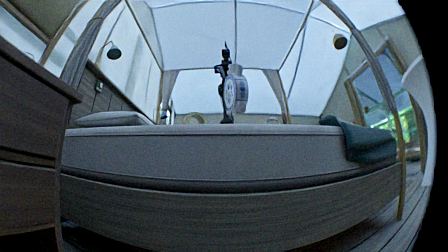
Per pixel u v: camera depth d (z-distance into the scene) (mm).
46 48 480
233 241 302
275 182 346
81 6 595
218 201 337
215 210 333
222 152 397
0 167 103
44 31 420
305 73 2151
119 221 373
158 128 460
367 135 244
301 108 2841
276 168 354
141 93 1831
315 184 317
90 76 804
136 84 1694
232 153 391
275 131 378
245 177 369
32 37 387
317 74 2047
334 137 318
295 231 266
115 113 627
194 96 3194
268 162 363
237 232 307
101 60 1013
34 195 160
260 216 304
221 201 335
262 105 3058
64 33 597
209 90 3013
